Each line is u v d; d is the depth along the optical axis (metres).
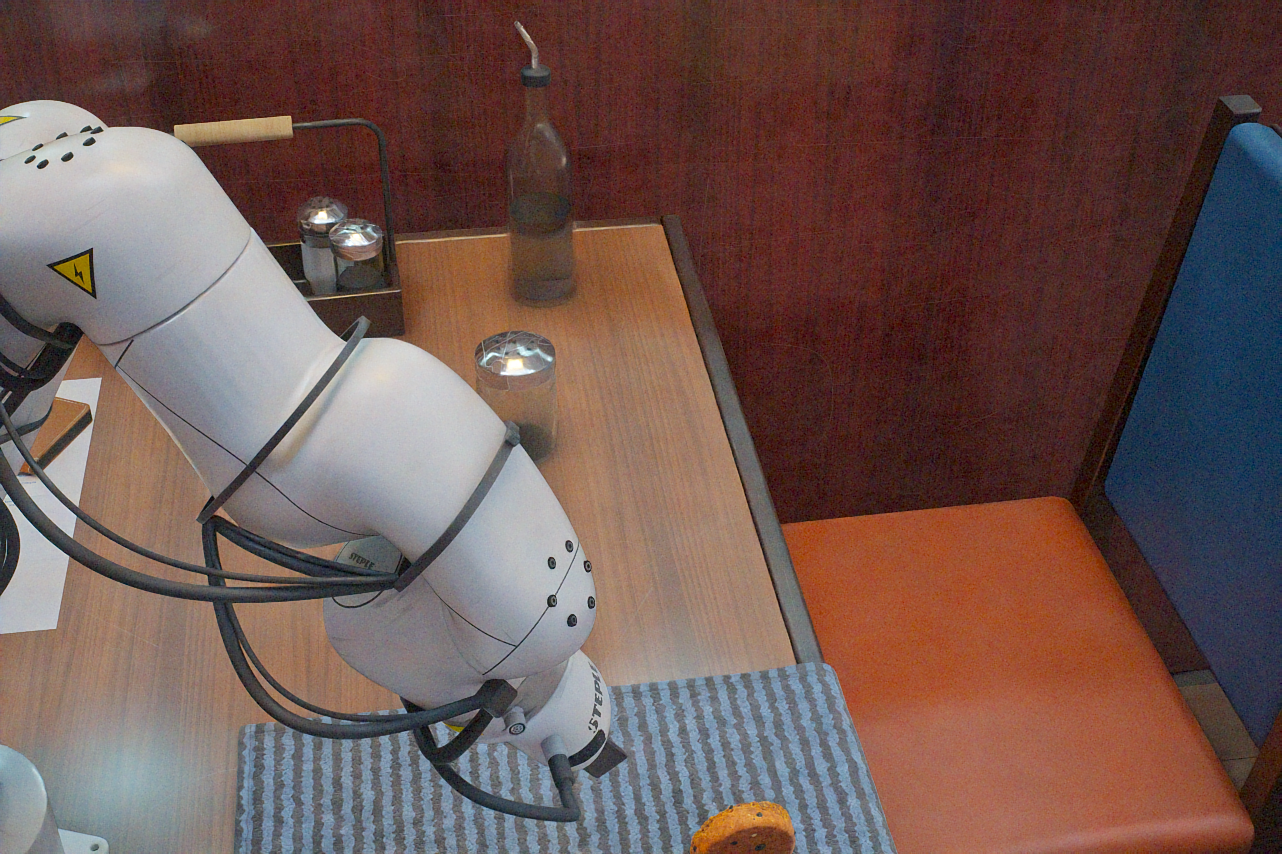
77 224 0.663
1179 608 1.537
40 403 0.897
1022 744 1.465
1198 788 1.427
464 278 1.537
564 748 0.827
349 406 0.698
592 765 0.877
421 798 1.052
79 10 1.510
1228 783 1.436
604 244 1.585
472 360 1.434
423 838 1.027
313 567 0.735
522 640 0.746
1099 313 1.859
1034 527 1.694
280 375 0.707
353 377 0.703
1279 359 1.388
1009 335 1.859
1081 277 1.829
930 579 1.633
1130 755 1.456
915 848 1.376
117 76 1.550
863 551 1.665
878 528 1.692
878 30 1.630
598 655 1.156
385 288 1.439
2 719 1.108
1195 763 1.449
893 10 1.620
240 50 1.552
